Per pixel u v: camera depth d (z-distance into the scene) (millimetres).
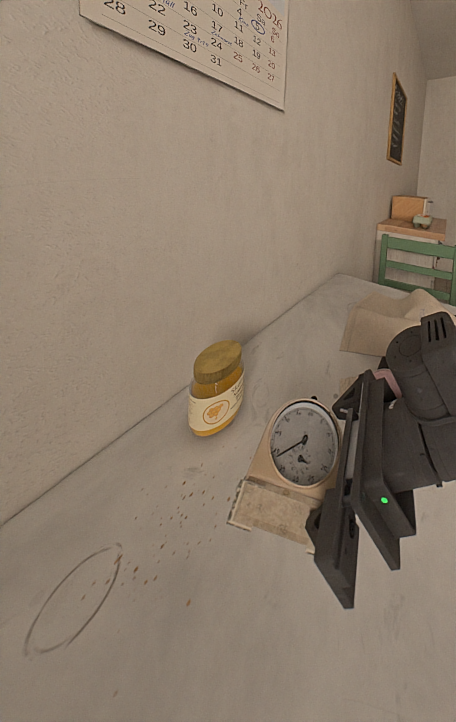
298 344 470
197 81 340
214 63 348
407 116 1790
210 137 366
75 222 241
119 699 147
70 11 225
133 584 187
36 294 223
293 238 591
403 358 189
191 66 318
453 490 260
